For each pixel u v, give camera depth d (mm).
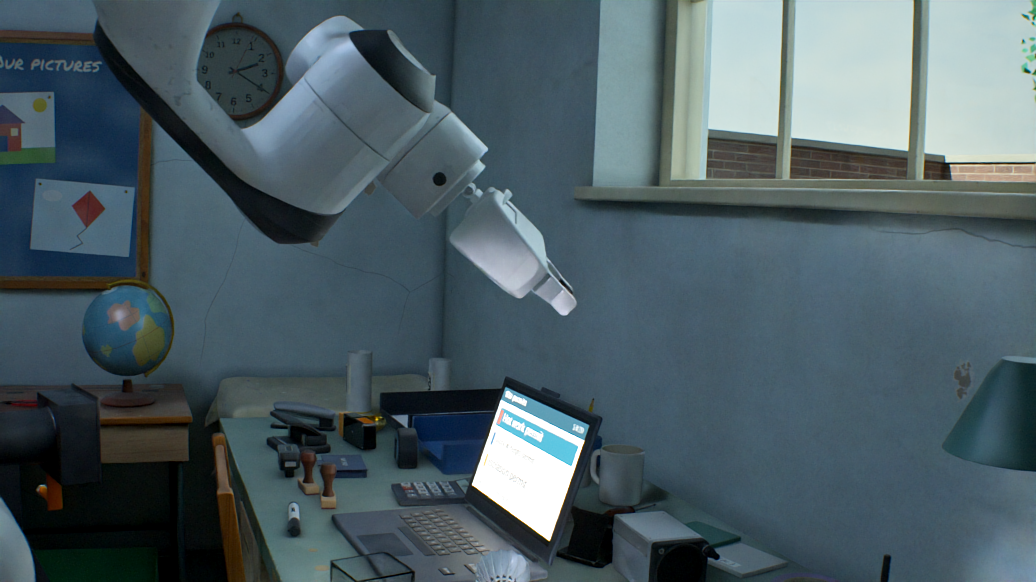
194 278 2990
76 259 2834
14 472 1756
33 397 2639
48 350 2850
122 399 2600
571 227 2341
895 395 1326
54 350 2857
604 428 2176
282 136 728
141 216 2887
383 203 3180
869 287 1379
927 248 1268
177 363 2999
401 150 816
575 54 2316
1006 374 766
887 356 1343
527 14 2598
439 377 2526
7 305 2791
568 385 2356
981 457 752
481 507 1595
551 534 1383
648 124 2265
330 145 725
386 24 3113
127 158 2855
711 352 1774
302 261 3107
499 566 1127
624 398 2089
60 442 1773
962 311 1209
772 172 8202
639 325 2028
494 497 1565
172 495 2959
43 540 2901
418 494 1709
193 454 3048
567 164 2361
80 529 2870
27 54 2709
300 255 3102
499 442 1609
